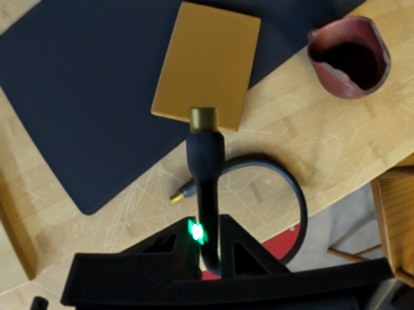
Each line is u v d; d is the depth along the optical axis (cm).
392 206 80.1
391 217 79.8
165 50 29.4
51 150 27.9
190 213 28.5
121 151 28.3
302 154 29.5
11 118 28.3
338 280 6.6
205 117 9.9
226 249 10.9
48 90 28.4
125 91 28.8
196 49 28.7
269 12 30.4
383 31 31.5
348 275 6.7
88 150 28.1
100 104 28.6
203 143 9.9
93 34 29.2
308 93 30.2
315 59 28.2
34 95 28.3
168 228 11.3
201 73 28.5
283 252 121.0
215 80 28.5
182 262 8.5
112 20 29.5
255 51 29.9
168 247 10.8
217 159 10.1
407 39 31.7
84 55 29.0
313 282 6.7
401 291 122.9
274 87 30.0
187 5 29.1
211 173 10.3
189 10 29.1
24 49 28.7
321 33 28.0
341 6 31.1
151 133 28.6
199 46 28.8
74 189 27.7
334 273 6.8
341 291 6.5
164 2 29.9
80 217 27.9
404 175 67.9
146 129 28.6
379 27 31.5
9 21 29.3
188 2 29.2
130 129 28.5
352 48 29.1
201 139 9.9
